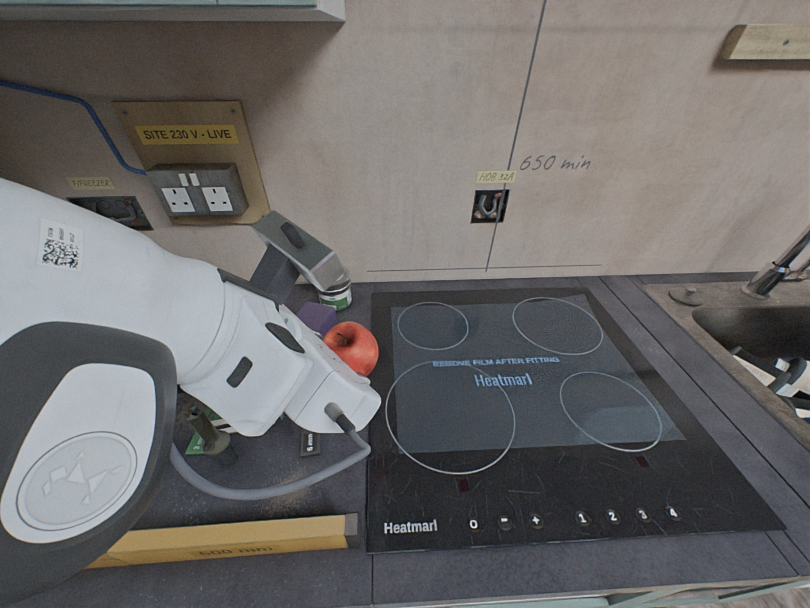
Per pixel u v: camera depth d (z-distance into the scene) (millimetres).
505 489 438
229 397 210
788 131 629
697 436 496
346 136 597
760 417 527
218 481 451
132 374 150
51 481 124
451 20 498
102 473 137
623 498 430
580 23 508
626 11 501
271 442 494
